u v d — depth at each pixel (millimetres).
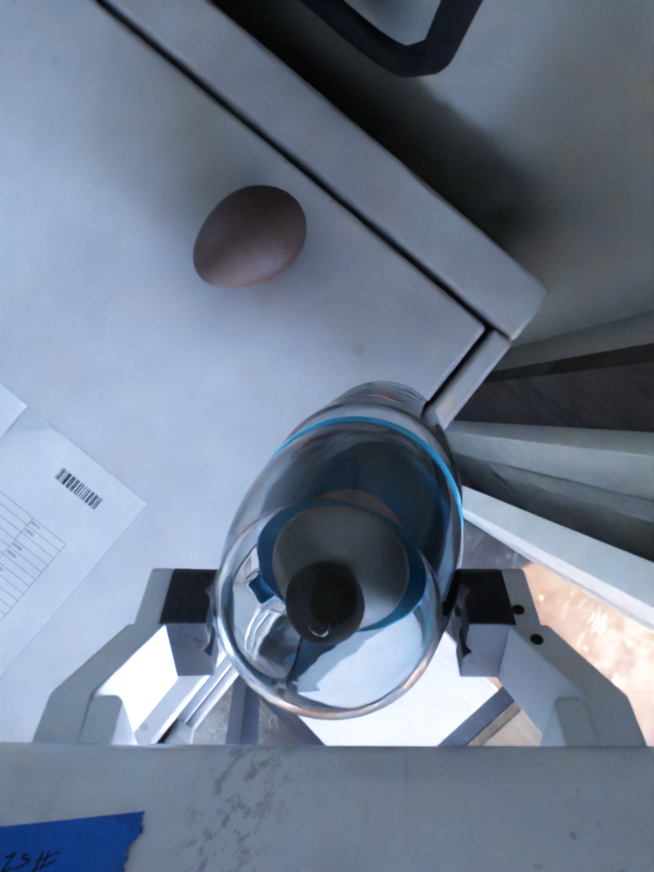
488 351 471
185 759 101
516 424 884
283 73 453
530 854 89
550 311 675
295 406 461
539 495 1008
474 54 415
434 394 490
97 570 455
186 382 455
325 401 463
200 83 457
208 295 454
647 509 665
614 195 441
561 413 730
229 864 88
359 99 567
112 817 93
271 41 585
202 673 143
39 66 440
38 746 103
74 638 456
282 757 101
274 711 1258
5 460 447
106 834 91
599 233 492
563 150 437
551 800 94
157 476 456
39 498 450
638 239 465
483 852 89
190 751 102
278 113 454
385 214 462
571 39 351
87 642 457
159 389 454
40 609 453
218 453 458
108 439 452
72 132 443
